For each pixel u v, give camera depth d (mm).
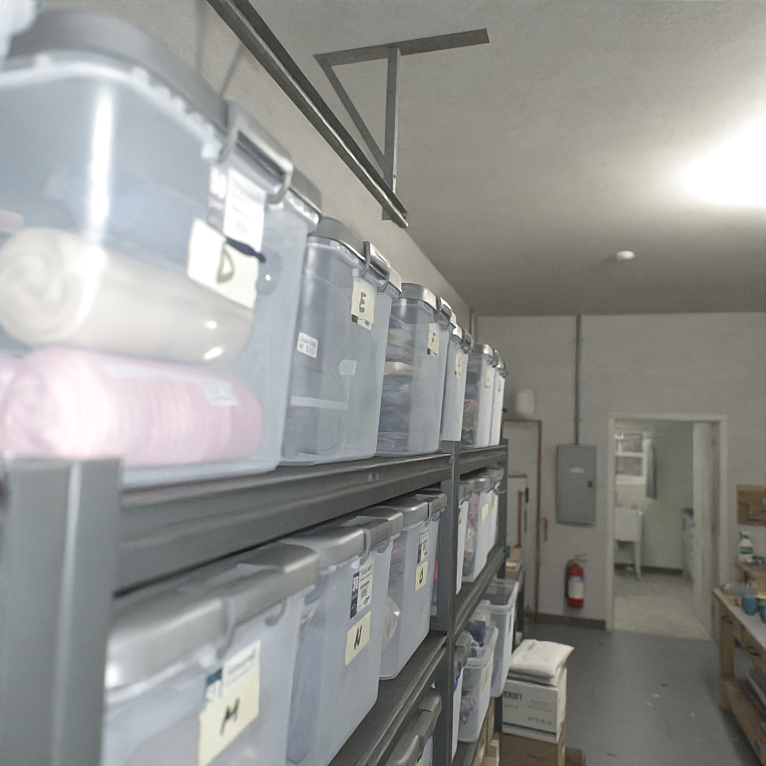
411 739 1223
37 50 420
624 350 6144
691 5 1738
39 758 339
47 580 343
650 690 4630
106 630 387
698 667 5133
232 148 534
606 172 2858
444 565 1507
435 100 2289
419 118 2425
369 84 2198
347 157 1508
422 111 2371
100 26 417
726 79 2088
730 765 3601
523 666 2697
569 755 3120
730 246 3878
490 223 3614
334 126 1459
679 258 4175
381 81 2176
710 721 4155
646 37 1885
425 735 1253
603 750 3720
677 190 3035
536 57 2005
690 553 7986
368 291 994
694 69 2038
